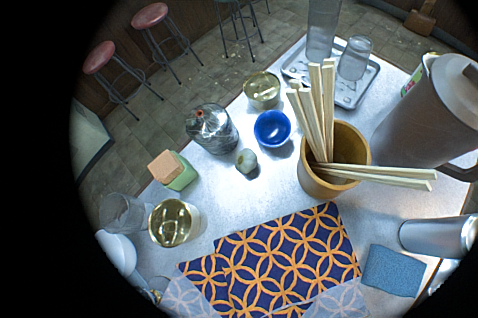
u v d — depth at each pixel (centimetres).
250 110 42.4
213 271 28.5
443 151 21.9
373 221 32.0
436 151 22.5
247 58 174.4
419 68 35.1
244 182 35.7
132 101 159.0
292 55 46.3
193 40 186.0
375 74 43.9
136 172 131.1
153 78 169.3
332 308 26.4
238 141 39.1
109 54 104.2
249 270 28.3
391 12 197.6
